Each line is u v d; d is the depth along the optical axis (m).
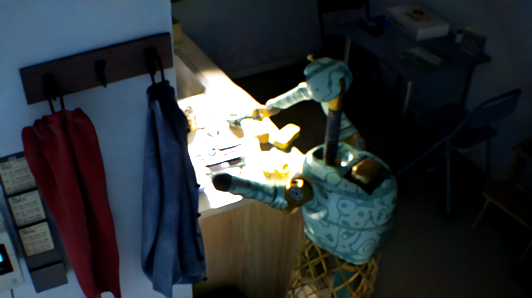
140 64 1.553
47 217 1.747
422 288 3.046
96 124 1.638
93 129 1.523
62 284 1.899
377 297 3.024
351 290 2.094
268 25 4.509
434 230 3.352
